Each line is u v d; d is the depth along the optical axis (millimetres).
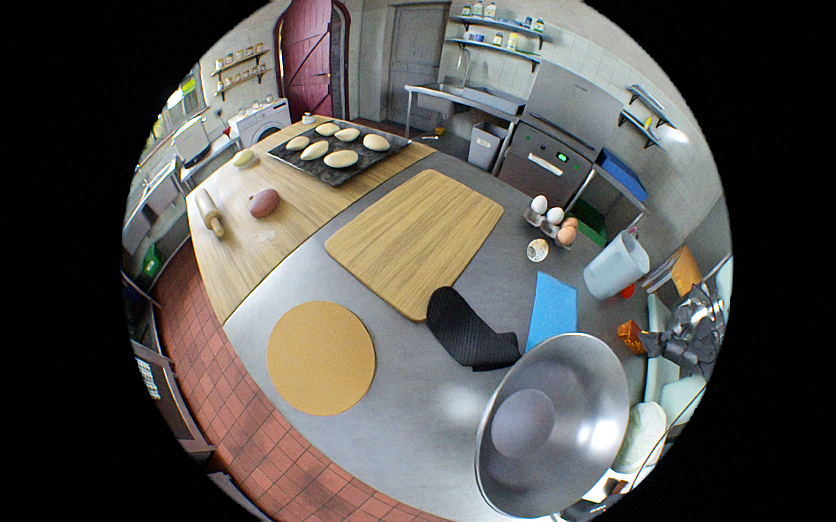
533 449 220
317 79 1270
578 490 97
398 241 395
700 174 543
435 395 273
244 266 336
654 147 918
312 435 207
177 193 814
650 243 1528
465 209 468
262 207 396
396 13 1304
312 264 364
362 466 194
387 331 319
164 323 739
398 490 176
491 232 465
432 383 283
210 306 1006
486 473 166
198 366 733
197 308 957
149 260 728
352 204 466
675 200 1003
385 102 2605
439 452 222
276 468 559
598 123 891
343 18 1192
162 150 542
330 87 1308
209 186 467
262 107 1205
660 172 1013
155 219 797
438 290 337
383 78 2208
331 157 496
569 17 511
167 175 591
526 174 1582
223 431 556
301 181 494
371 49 1809
